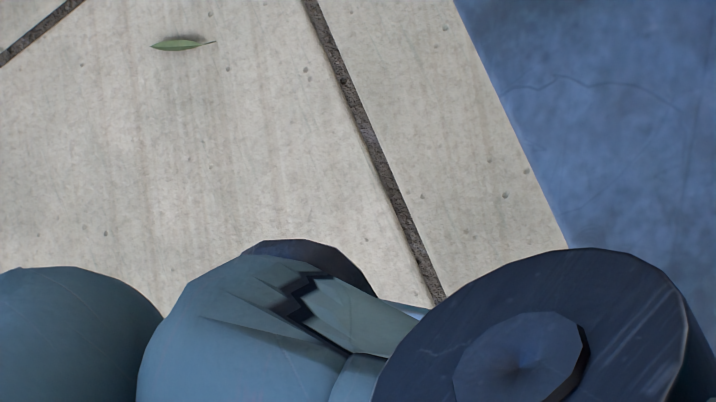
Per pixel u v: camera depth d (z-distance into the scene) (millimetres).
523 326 96
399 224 1299
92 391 117
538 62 273
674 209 258
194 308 111
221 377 106
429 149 1295
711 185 256
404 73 1317
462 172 1278
